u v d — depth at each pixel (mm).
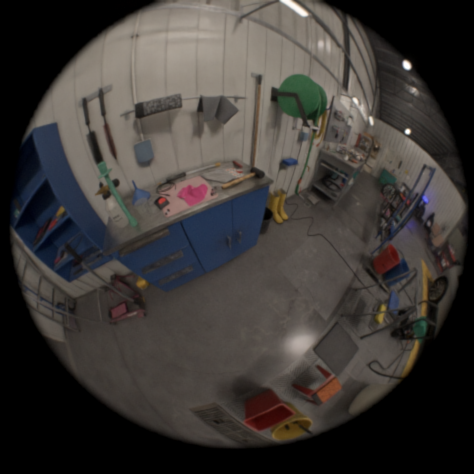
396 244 1357
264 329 855
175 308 941
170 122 587
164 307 927
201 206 624
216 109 579
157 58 231
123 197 668
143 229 506
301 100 625
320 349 622
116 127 388
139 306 789
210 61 396
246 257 1380
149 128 530
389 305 414
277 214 1750
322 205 2071
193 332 805
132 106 373
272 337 795
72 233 426
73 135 191
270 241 1533
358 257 1303
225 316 941
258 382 470
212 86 545
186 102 548
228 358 656
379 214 2013
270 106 853
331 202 2159
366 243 1458
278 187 1738
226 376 520
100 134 337
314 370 470
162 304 945
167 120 564
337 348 574
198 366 568
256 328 865
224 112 621
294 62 552
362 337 535
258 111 800
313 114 733
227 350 712
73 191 314
